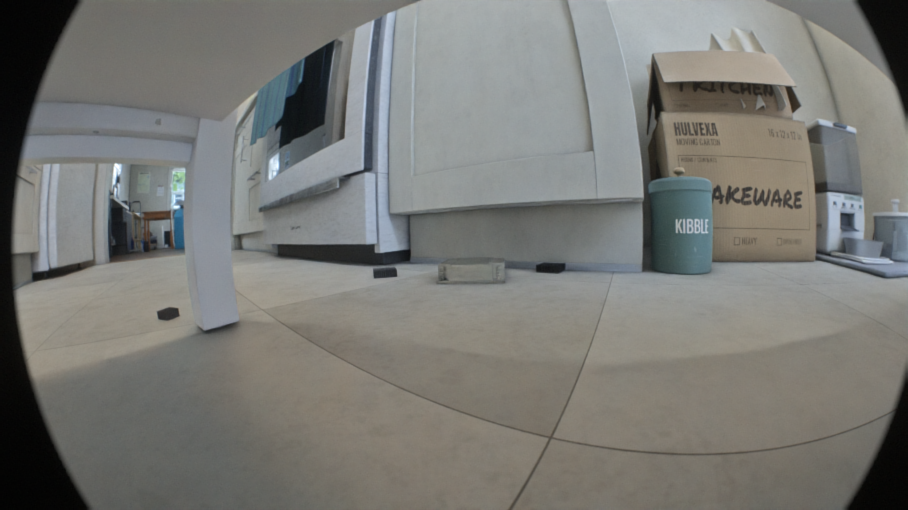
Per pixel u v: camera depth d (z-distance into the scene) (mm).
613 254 427
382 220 594
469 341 189
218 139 170
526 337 191
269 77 133
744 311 165
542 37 396
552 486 64
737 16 470
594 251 444
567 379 129
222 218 183
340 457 76
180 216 2960
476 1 453
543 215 488
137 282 323
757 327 130
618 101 342
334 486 61
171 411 65
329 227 641
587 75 360
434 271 513
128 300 199
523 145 438
